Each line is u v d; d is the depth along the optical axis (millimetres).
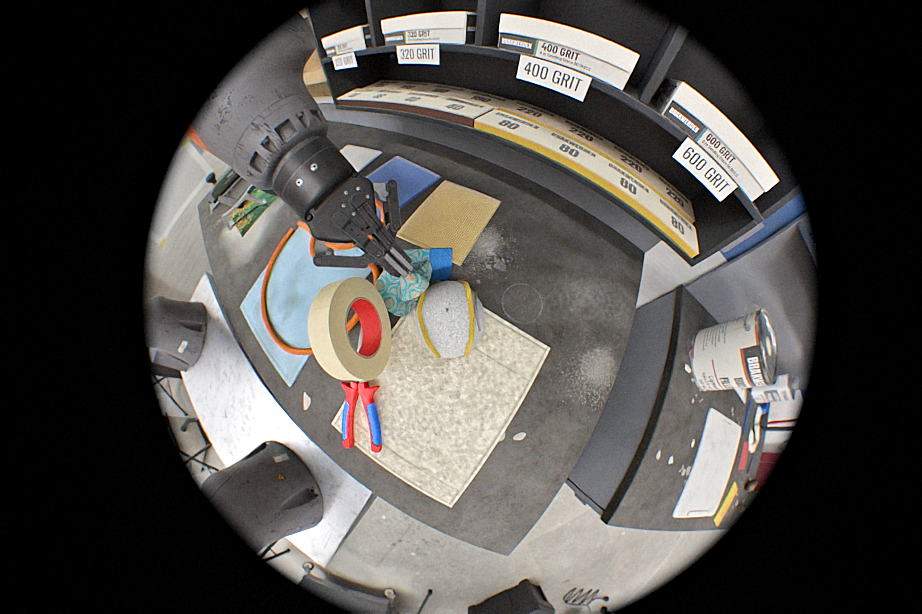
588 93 241
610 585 522
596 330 351
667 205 242
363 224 187
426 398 287
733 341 235
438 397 290
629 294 384
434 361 308
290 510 172
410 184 428
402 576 586
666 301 475
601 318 360
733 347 232
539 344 330
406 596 495
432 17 120
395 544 703
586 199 425
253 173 92
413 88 323
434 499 234
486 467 261
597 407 303
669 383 324
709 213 208
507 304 353
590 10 104
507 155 440
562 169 263
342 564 541
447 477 247
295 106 85
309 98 96
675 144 216
